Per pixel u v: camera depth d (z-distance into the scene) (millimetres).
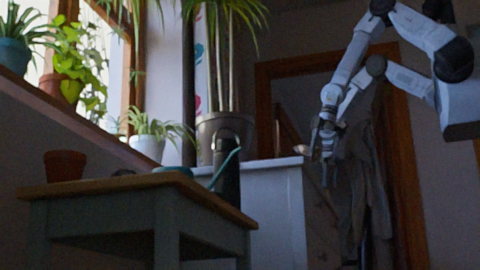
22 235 1255
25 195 1055
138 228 1003
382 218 3496
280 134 4447
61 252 1394
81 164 1123
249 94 3532
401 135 3178
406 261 3103
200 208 1162
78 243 1173
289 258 1636
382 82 3486
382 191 3447
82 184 1028
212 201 1156
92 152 1600
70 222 1044
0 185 1202
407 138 3160
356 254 7522
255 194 1723
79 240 1178
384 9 2081
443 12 2176
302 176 1708
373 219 3492
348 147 3653
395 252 3459
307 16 3586
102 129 1649
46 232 1053
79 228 1036
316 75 4602
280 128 4480
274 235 1668
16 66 1366
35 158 1334
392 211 3509
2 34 1384
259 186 1727
